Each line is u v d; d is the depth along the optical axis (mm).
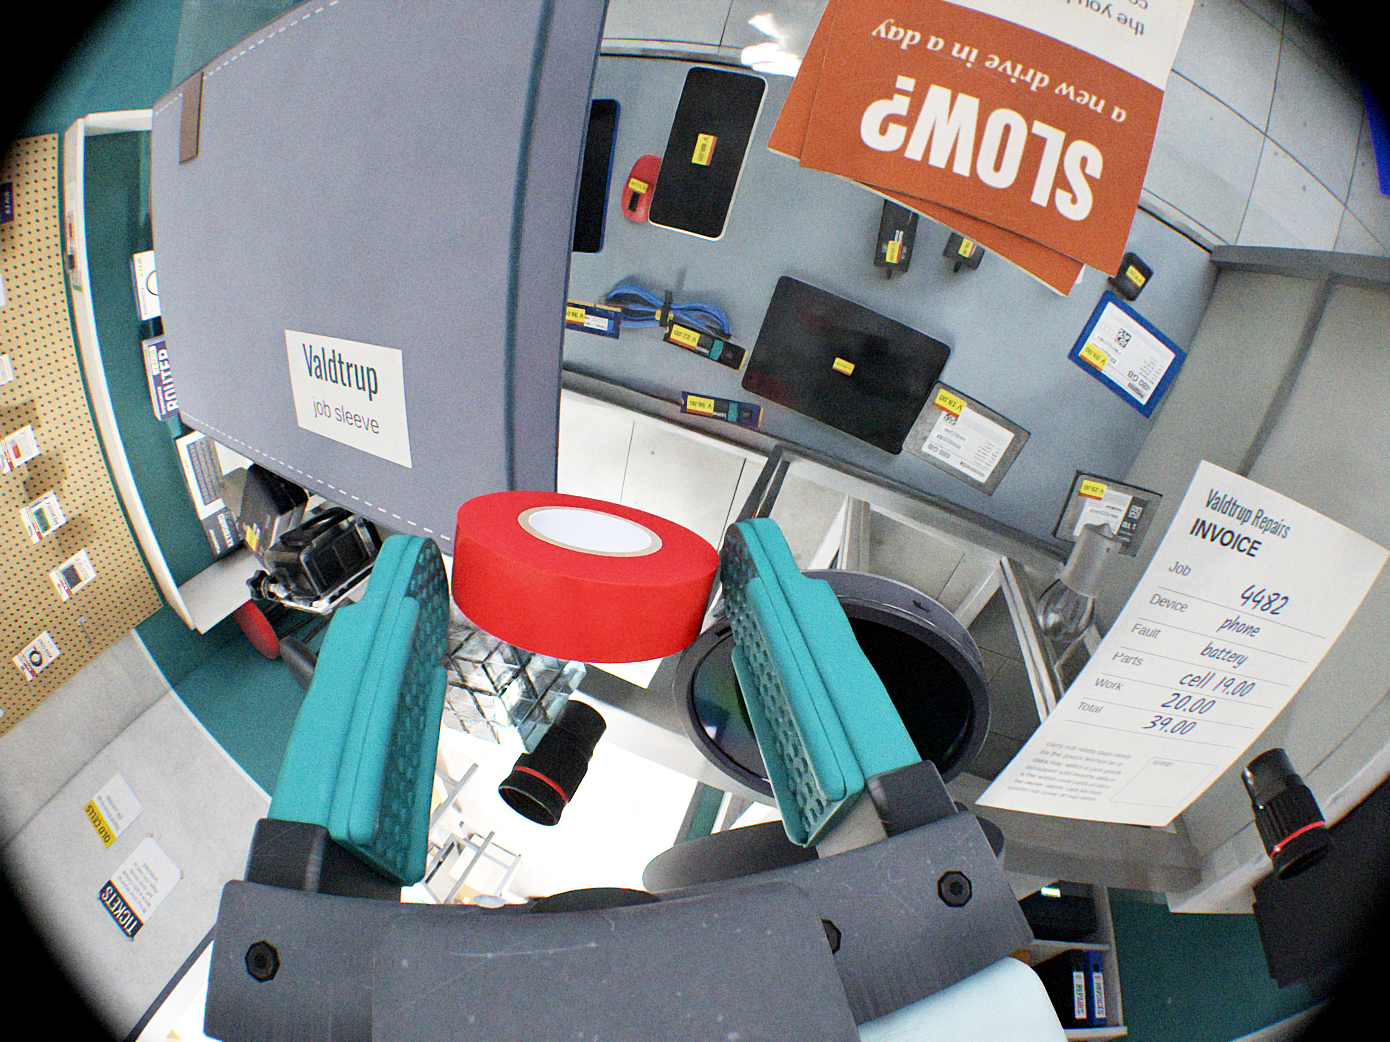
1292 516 114
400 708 77
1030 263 115
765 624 94
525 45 100
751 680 108
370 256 146
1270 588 128
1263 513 119
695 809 1516
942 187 113
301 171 136
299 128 126
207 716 1171
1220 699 155
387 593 86
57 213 425
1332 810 150
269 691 1363
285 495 267
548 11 94
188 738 1074
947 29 89
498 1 93
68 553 720
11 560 528
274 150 134
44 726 623
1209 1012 470
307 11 99
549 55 104
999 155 103
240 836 933
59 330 556
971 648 169
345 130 124
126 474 785
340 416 187
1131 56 73
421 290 147
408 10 97
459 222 131
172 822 838
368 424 183
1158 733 174
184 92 125
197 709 1169
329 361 175
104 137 453
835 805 69
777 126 118
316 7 98
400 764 72
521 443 172
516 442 168
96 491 793
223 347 199
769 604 97
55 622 683
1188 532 135
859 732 73
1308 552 115
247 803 1023
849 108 110
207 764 1046
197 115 131
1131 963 811
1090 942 1001
